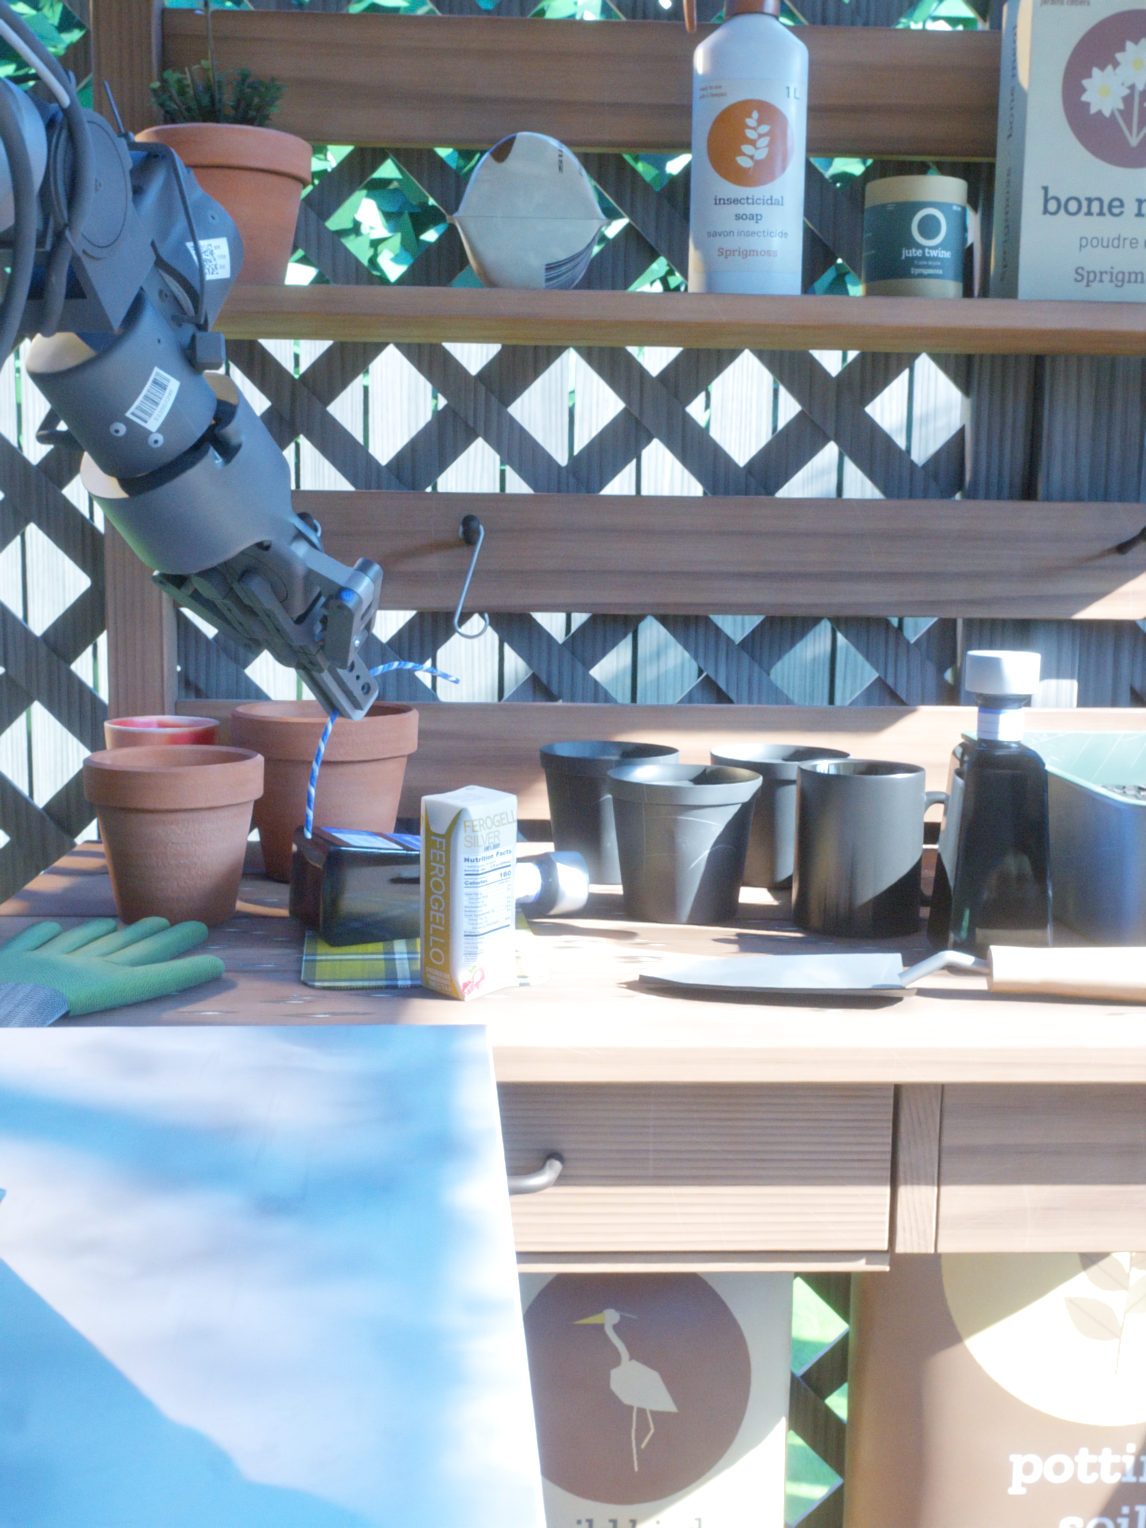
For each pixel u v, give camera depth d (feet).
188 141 3.753
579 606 4.378
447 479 12.824
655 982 3.096
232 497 2.313
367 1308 1.692
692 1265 2.994
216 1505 1.352
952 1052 2.820
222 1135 2.159
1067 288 3.953
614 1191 2.950
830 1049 2.810
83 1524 1.323
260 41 4.146
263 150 3.788
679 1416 4.340
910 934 3.556
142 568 4.230
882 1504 4.436
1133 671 4.657
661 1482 4.361
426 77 4.175
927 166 4.466
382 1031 2.606
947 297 3.961
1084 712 4.475
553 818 4.037
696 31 4.186
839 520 4.374
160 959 3.185
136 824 3.433
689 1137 2.942
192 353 2.254
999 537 4.398
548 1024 2.883
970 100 4.237
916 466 4.552
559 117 4.201
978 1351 4.319
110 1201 1.946
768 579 4.388
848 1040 2.819
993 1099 2.955
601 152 4.267
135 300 2.214
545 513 4.340
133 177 2.235
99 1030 2.590
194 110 3.875
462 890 2.961
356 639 2.562
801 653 13.129
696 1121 2.938
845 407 4.521
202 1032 2.587
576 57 4.183
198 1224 1.887
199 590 2.526
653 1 4.352
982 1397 4.337
